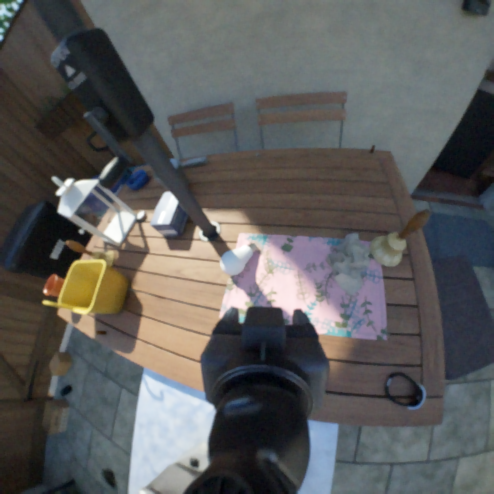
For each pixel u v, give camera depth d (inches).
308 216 17.78
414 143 29.37
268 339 4.45
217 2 15.93
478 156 34.48
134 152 48.74
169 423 14.06
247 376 3.65
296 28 18.26
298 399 3.55
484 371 21.28
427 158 30.98
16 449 21.80
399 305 12.49
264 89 28.78
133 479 11.18
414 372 9.52
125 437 32.39
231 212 20.35
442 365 8.97
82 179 53.26
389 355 10.64
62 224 34.87
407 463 18.96
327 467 9.81
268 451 2.00
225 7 16.61
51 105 29.09
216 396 3.84
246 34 20.29
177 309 16.28
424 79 18.24
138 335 15.85
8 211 31.52
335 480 21.36
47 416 32.95
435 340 9.96
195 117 31.64
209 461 2.10
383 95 23.72
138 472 11.60
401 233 11.46
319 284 14.42
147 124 8.49
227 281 16.49
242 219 19.50
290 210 18.63
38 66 21.03
